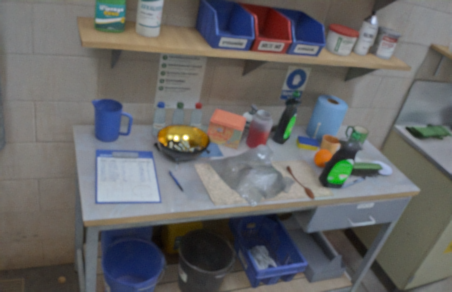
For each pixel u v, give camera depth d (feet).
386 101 7.668
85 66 5.311
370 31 5.901
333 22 6.228
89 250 4.588
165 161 5.413
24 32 4.796
